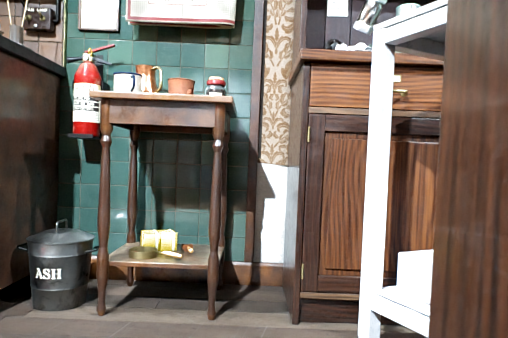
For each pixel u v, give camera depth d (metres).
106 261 1.374
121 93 1.320
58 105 1.747
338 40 1.730
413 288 0.999
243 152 1.779
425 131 1.351
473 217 0.293
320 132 1.350
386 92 1.033
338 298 1.370
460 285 0.307
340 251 1.368
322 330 1.337
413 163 1.357
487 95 0.282
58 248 1.382
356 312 1.402
